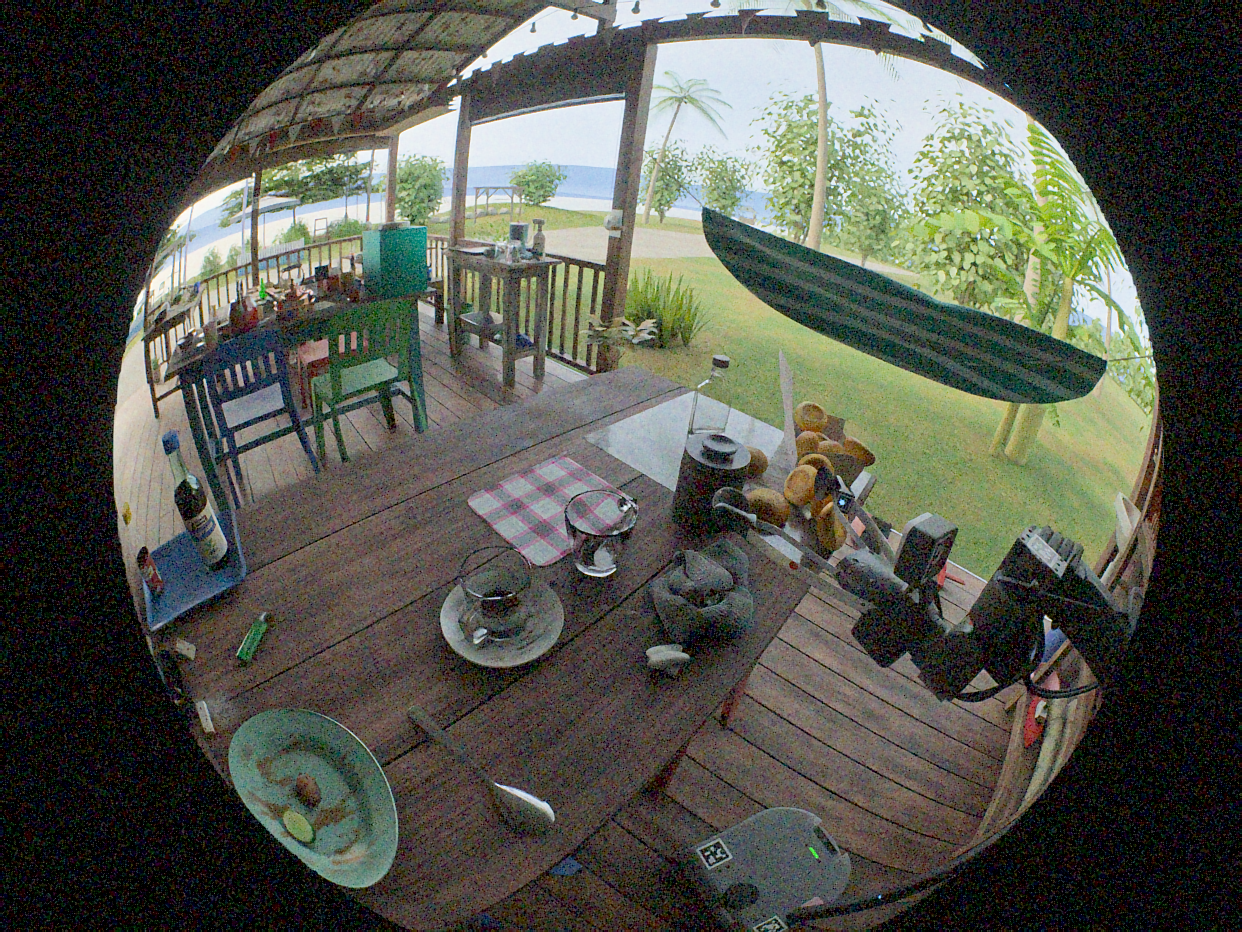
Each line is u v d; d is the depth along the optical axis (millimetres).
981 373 1388
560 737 376
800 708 1144
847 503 461
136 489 1243
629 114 1874
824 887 551
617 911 610
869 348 1663
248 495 1535
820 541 647
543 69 2096
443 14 1905
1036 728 778
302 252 8008
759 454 811
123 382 2287
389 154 3686
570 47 1836
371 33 1677
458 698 391
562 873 621
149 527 1116
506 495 680
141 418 1812
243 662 334
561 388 1036
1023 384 1265
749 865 630
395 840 228
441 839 258
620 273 2347
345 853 197
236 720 266
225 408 1354
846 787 909
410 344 1898
